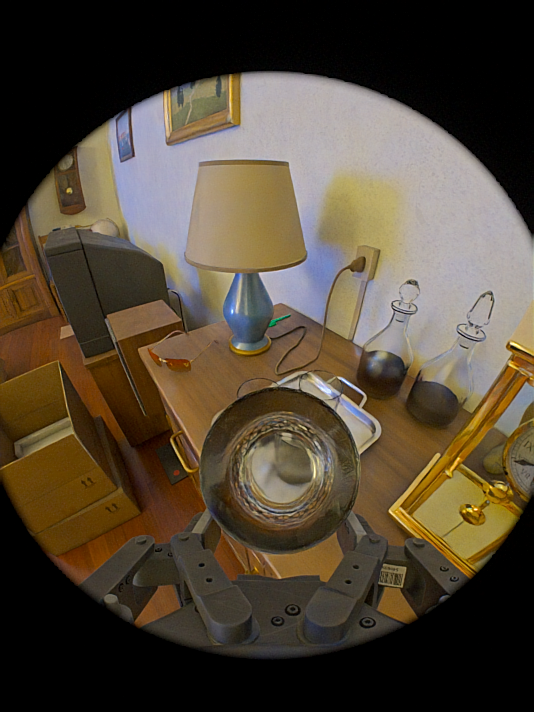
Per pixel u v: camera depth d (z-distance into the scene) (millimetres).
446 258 461
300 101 552
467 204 392
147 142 1430
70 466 806
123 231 3022
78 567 920
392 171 473
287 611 68
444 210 429
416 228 485
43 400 1089
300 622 63
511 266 373
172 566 101
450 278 470
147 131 1372
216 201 414
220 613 59
